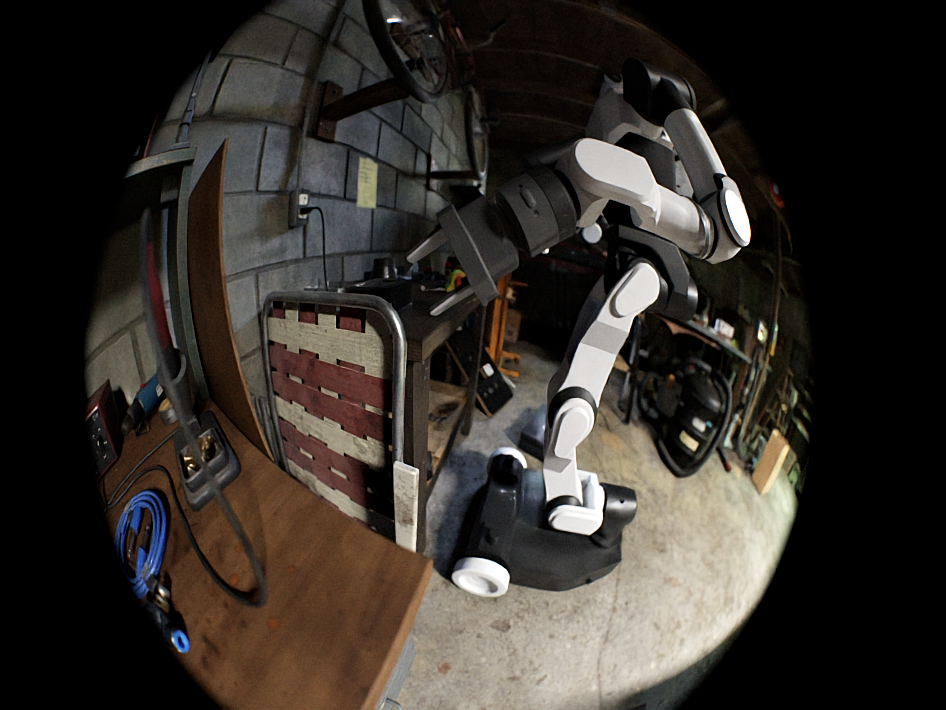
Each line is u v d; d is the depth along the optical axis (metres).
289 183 0.485
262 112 0.266
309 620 0.088
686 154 0.133
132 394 0.137
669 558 0.618
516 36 0.673
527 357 2.619
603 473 1.197
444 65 0.503
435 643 0.519
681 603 0.382
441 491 1.100
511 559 0.661
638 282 0.384
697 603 0.317
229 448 0.170
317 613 0.094
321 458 0.552
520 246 0.252
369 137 0.728
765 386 1.261
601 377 0.523
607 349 0.493
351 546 0.144
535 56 0.850
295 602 0.094
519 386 2.042
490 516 0.788
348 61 0.402
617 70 0.544
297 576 0.111
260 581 0.072
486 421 1.599
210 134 0.158
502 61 1.022
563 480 0.664
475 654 0.487
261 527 0.131
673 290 0.365
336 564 0.129
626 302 0.411
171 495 0.098
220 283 0.141
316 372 0.475
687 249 0.178
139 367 0.160
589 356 0.519
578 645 0.451
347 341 0.428
